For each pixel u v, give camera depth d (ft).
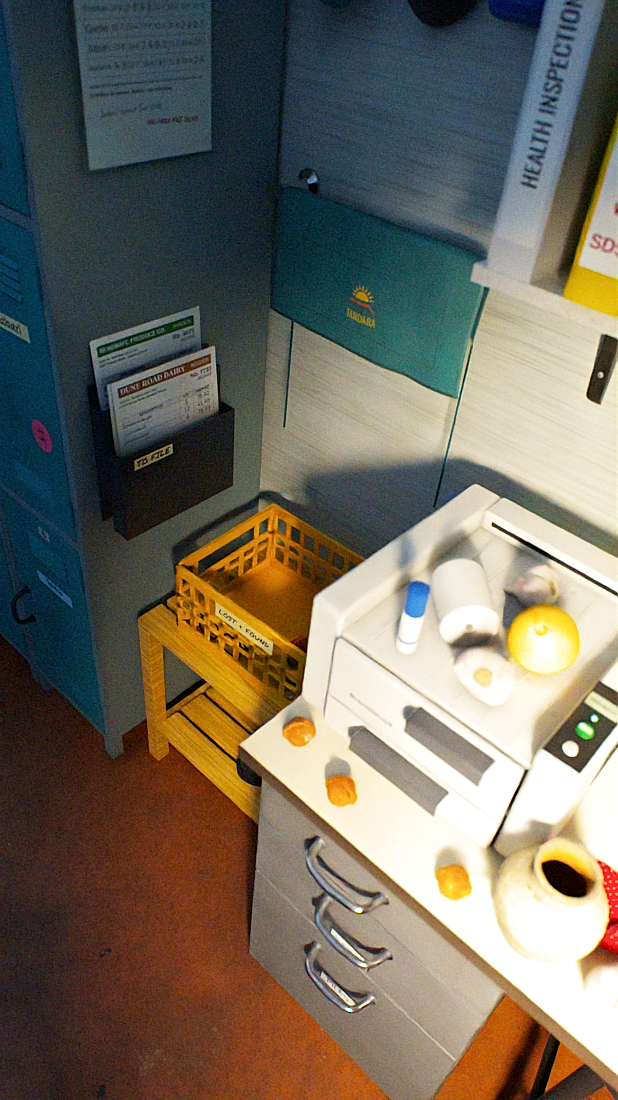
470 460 4.281
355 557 4.878
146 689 5.507
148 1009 4.676
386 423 4.586
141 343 4.099
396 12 3.440
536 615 2.877
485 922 2.785
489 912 2.814
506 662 2.752
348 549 4.912
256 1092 4.398
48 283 3.529
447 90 3.443
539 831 2.740
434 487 4.551
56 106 3.152
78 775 5.843
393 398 4.463
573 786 2.529
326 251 3.937
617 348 3.375
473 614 2.915
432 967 3.234
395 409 4.489
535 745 2.706
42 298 3.595
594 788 3.256
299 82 3.948
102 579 4.822
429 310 3.655
